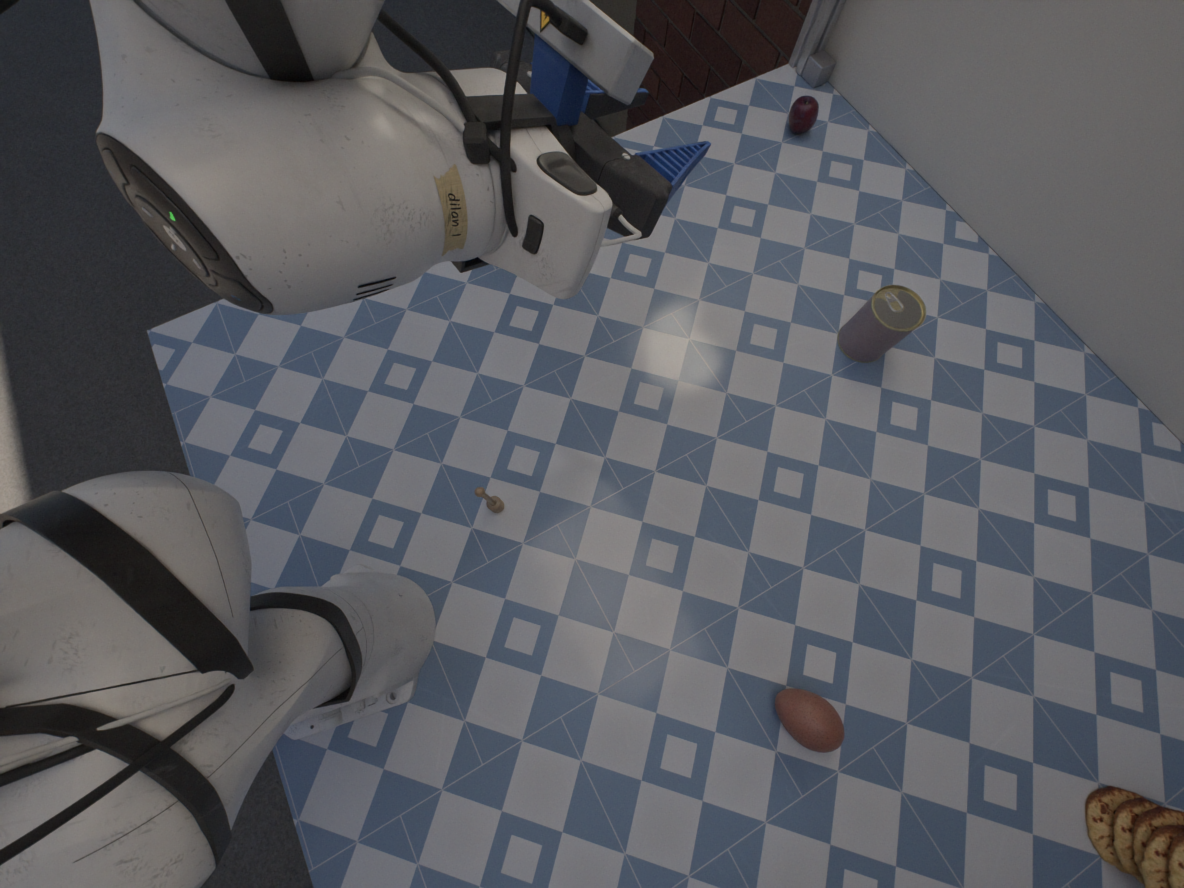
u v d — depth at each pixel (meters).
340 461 0.653
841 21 0.805
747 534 0.623
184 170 0.152
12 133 1.839
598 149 0.280
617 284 0.741
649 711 0.559
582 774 0.540
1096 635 0.585
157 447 1.448
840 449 0.659
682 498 0.637
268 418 0.672
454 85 0.207
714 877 0.511
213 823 0.244
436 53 1.977
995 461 0.654
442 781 0.537
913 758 0.545
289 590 0.395
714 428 0.668
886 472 0.649
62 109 1.878
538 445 0.660
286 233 0.172
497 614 0.592
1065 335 0.714
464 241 0.240
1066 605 0.596
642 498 0.637
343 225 0.183
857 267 0.752
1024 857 0.516
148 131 0.150
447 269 0.750
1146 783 0.538
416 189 0.199
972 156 0.726
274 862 1.130
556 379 0.691
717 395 0.684
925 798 0.533
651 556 0.614
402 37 0.214
